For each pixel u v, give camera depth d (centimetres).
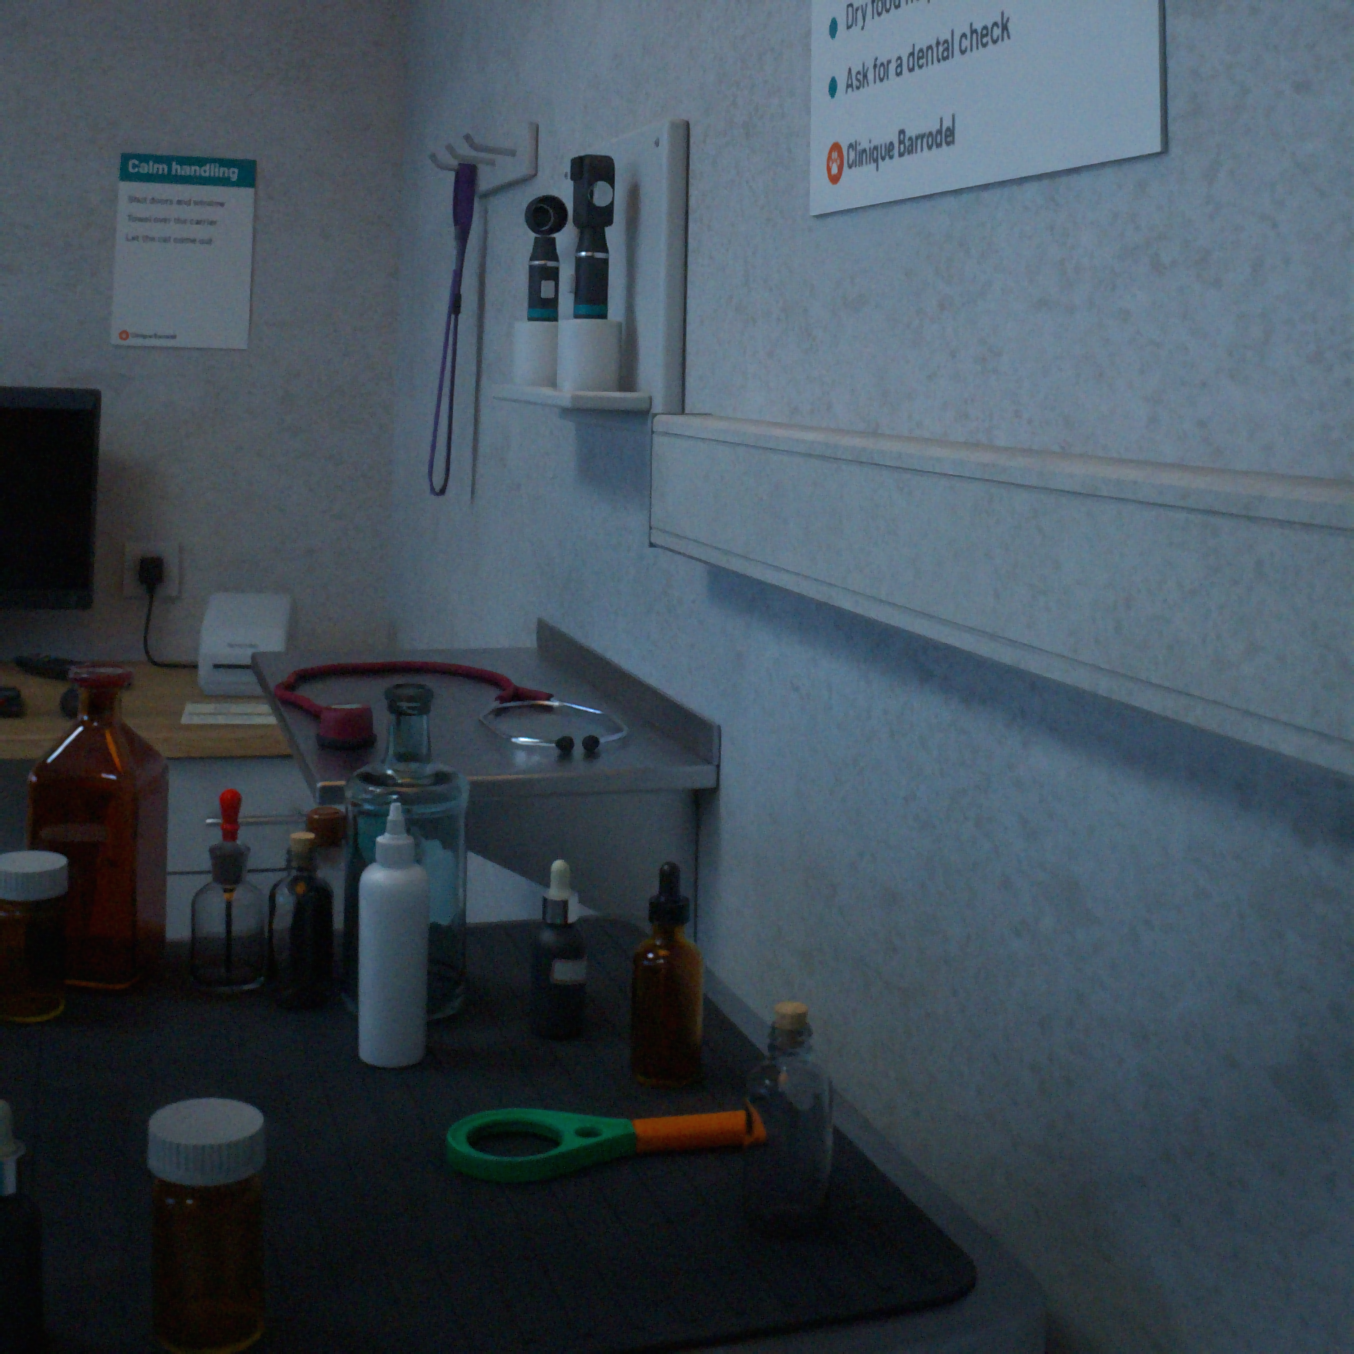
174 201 273.8
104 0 274.3
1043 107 90.4
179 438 270.1
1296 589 61.9
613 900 131.2
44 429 251.3
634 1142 82.4
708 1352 65.0
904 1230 74.9
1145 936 76.9
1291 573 62.3
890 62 108.7
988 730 92.3
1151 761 77.8
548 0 197.0
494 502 208.2
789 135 125.2
